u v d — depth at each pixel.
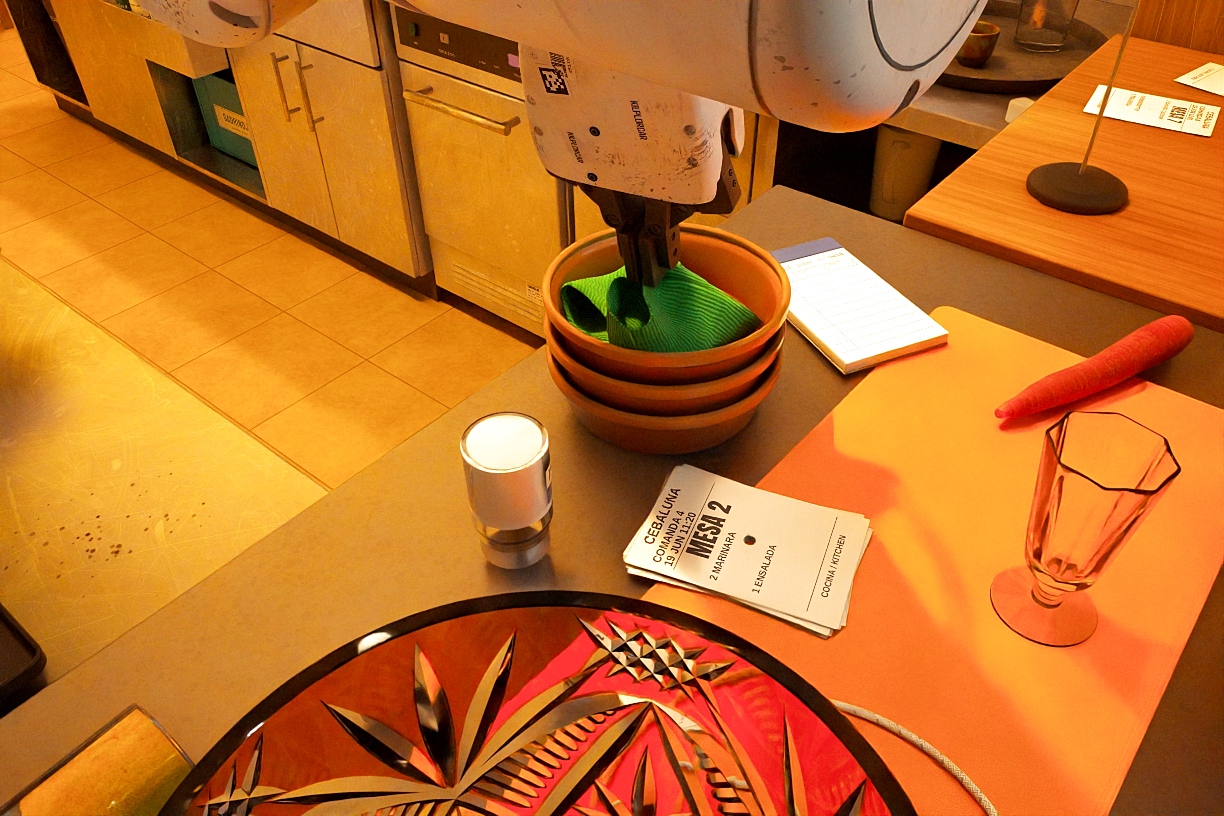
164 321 2.465
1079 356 0.651
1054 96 0.978
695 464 0.578
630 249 0.522
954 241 0.782
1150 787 0.418
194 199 2.975
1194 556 0.514
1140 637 0.474
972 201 0.808
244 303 2.526
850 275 0.717
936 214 0.792
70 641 0.615
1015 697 0.448
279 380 2.272
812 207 0.823
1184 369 0.645
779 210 0.820
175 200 2.971
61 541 0.682
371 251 2.490
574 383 0.577
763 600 0.488
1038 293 0.718
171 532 0.687
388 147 2.202
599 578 0.511
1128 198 0.810
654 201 0.486
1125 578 0.502
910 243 0.775
